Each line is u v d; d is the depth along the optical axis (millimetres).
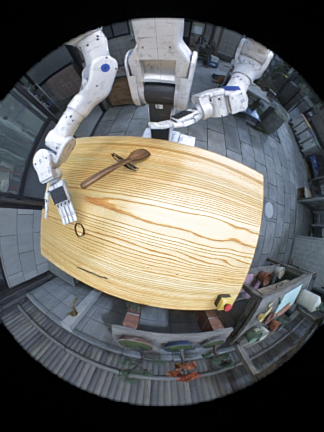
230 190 418
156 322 759
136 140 428
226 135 1262
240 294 882
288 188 1231
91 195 419
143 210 416
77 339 314
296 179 1239
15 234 399
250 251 407
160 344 378
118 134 1265
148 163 423
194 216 415
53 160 223
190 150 425
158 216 415
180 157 424
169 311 948
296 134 1196
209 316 562
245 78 117
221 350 354
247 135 1266
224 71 1399
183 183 419
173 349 332
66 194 305
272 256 1189
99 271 407
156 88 228
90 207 417
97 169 424
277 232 1202
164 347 342
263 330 285
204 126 1266
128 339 338
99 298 908
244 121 1279
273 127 1012
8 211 326
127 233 413
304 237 950
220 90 165
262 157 1251
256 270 892
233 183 419
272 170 1242
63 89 638
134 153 398
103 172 315
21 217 475
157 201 417
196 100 217
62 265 407
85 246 411
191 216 415
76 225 410
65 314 481
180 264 408
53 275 799
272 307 343
